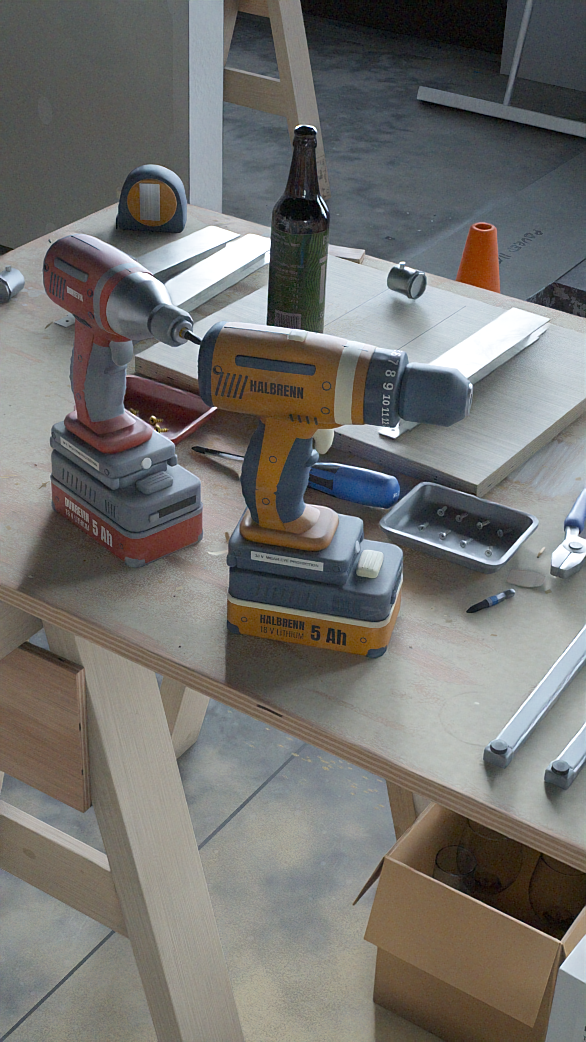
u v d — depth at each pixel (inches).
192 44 126.10
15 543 51.55
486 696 45.54
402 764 42.93
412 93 194.04
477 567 50.64
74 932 77.39
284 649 47.14
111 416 50.87
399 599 48.29
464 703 45.23
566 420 59.14
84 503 51.30
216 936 64.16
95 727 56.74
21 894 79.41
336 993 74.69
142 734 58.76
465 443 56.68
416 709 44.93
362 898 79.91
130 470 50.12
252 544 46.19
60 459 51.76
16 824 67.75
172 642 47.26
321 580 46.01
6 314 66.24
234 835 83.46
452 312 66.13
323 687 45.65
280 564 46.10
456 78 199.92
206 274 67.96
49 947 76.53
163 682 83.63
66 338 64.49
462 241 153.87
